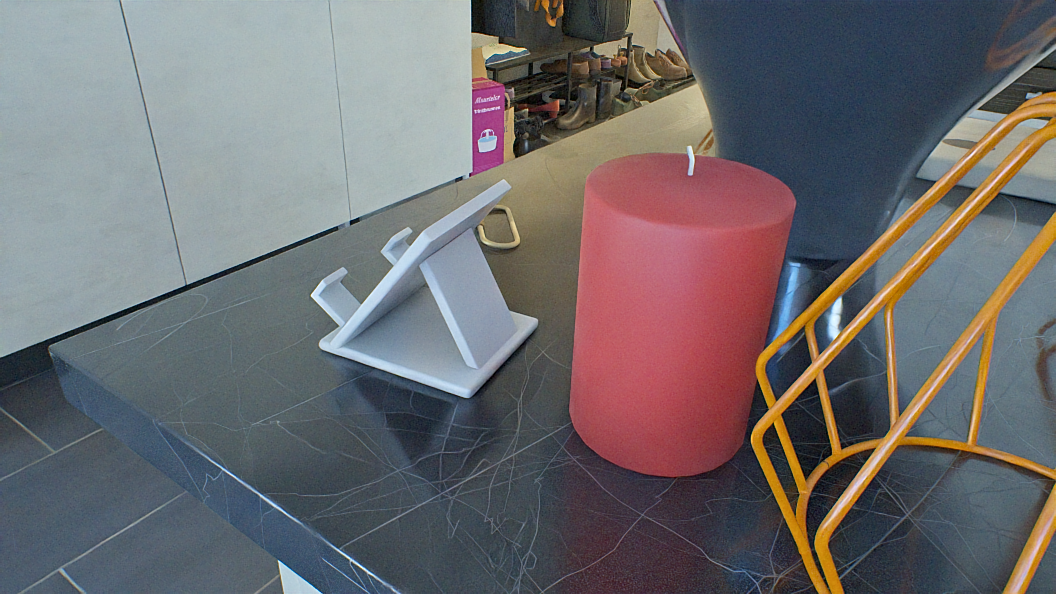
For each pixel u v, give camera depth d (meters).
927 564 0.233
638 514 0.246
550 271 0.395
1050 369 0.331
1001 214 0.487
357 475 0.257
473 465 0.263
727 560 0.231
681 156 0.257
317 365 0.312
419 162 2.549
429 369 0.304
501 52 3.346
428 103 2.495
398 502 0.246
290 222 2.181
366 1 2.158
